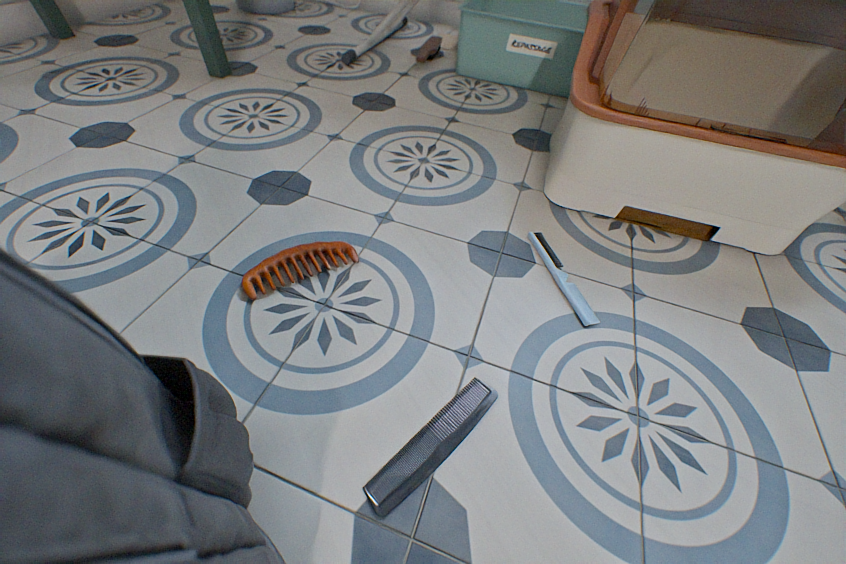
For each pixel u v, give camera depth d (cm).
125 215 53.8
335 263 48.9
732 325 48.0
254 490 32.1
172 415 22.3
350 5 133.2
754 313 49.7
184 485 18.6
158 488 13.8
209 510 18.2
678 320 48.0
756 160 47.5
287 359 40.7
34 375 9.5
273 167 64.4
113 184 58.3
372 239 54.1
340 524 30.9
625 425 38.2
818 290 53.5
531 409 38.7
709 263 55.7
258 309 44.6
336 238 53.7
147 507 12.6
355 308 45.7
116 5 110.5
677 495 34.2
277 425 35.8
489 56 91.7
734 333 47.2
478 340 43.8
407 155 70.0
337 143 71.1
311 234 53.9
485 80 96.7
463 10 85.5
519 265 52.6
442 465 34.5
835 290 53.7
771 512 33.8
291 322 43.7
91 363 12.0
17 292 10.6
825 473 36.4
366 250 52.5
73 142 65.2
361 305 46.0
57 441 10.7
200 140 68.5
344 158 67.8
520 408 38.6
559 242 56.5
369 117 79.1
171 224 53.2
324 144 70.5
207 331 42.1
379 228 55.7
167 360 22.2
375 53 104.8
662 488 34.5
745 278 54.1
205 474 20.4
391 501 31.9
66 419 10.6
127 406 13.2
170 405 22.8
